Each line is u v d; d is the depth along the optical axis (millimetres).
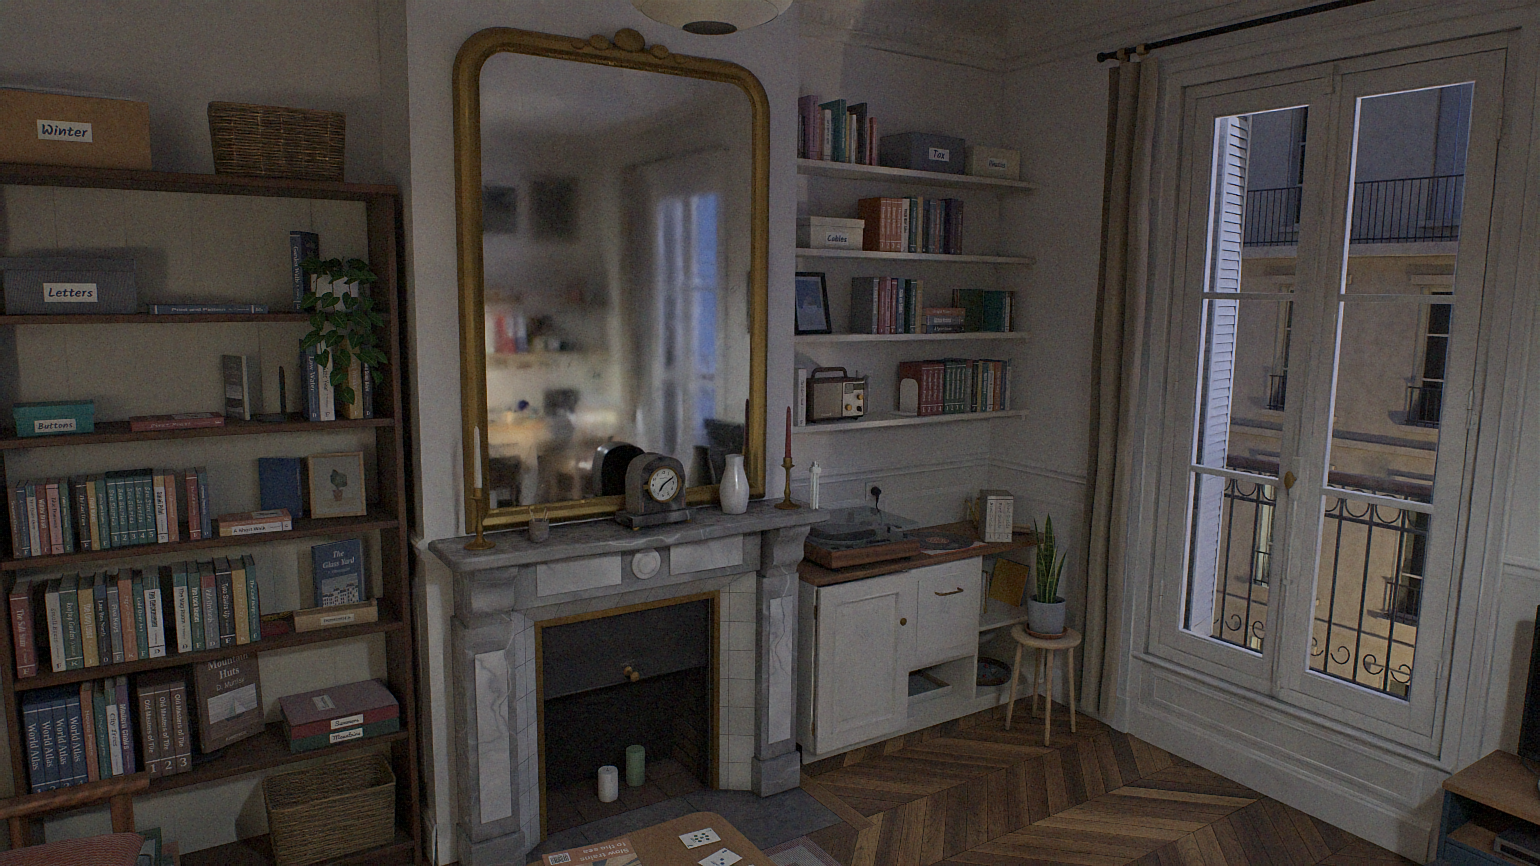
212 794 2924
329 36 2874
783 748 3499
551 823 3270
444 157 2761
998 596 4434
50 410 2400
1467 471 2930
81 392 2623
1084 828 3275
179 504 2784
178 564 2694
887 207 3806
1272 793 3477
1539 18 2664
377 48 2949
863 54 3916
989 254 4424
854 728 3706
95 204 2587
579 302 3017
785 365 3478
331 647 3061
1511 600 2825
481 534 2794
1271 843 3186
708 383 3300
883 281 3839
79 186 2538
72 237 2569
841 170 3680
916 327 3968
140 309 2674
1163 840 3203
